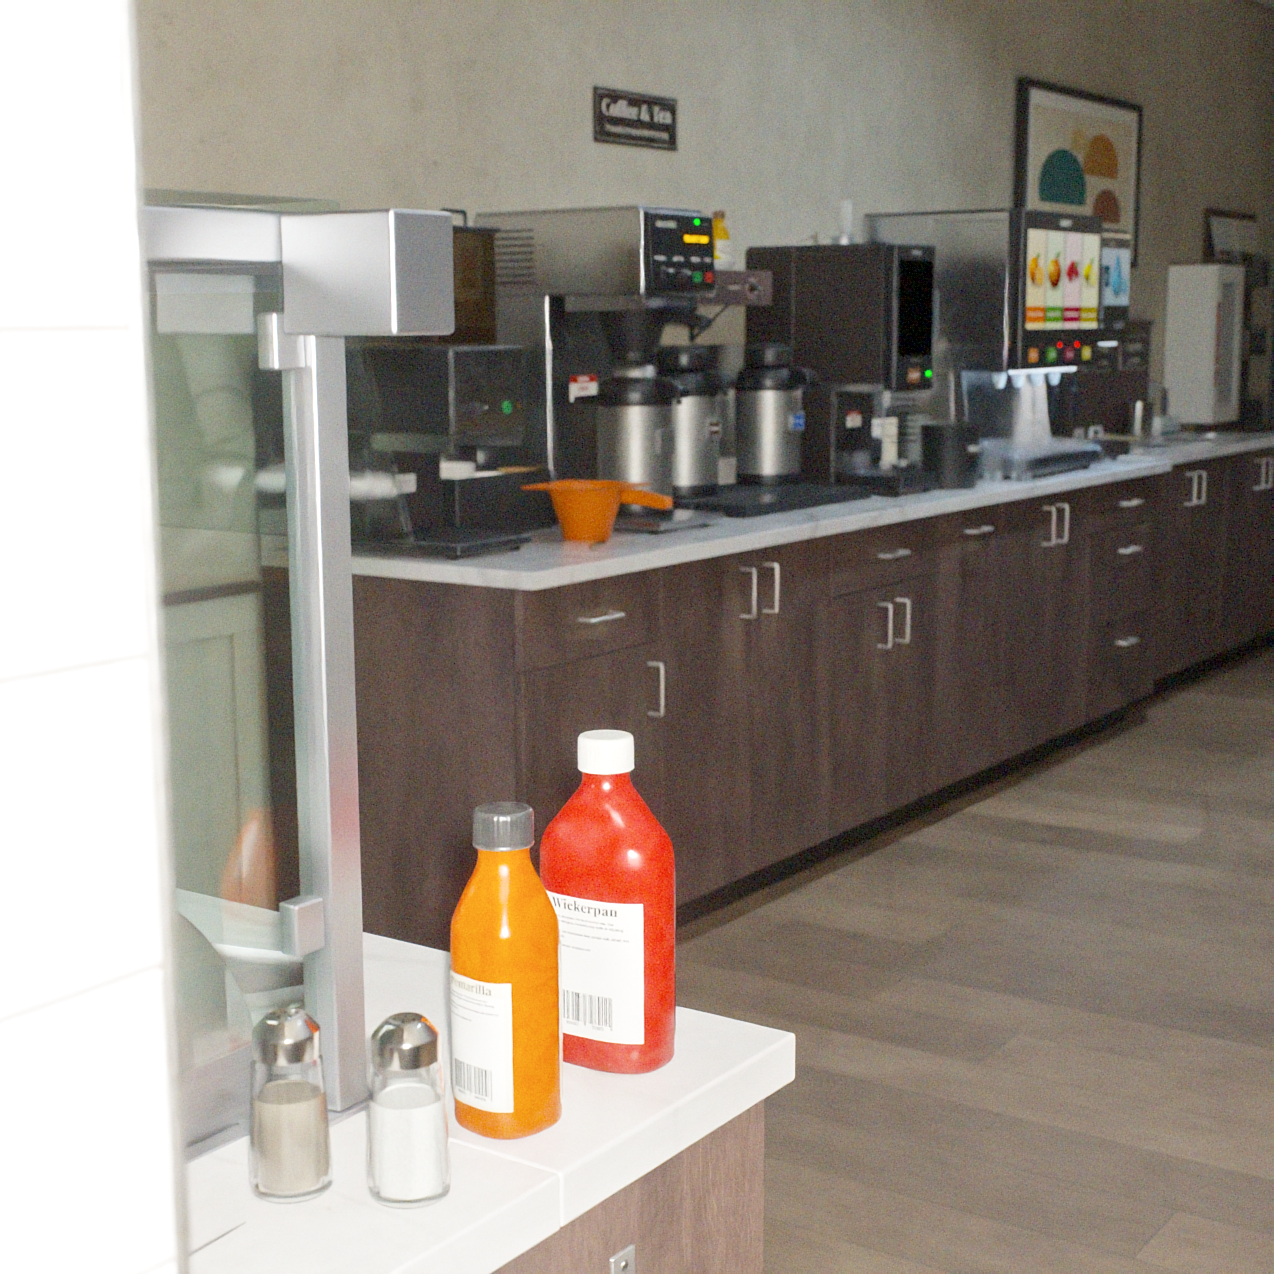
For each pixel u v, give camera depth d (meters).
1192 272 7.863
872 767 4.683
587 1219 1.060
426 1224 0.961
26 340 0.422
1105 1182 2.948
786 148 5.379
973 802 5.278
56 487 0.432
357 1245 0.939
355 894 1.082
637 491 3.921
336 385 1.034
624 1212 1.090
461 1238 0.953
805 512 4.529
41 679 0.435
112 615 0.448
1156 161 7.703
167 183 3.587
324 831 1.062
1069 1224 2.812
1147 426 7.365
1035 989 3.800
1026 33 6.599
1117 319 6.039
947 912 4.298
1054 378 5.787
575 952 1.147
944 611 4.935
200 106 3.636
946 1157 3.040
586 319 4.265
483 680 3.567
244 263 1.001
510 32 4.358
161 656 0.461
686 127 4.967
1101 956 3.995
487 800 3.602
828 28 5.509
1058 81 6.853
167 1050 0.475
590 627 3.672
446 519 3.967
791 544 4.267
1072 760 5.774
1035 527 5.364
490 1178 1.012
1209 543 6.810
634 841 1.127
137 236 0.444
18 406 0.422
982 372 5.623
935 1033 3.569
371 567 3.686
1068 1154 3.048
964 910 4.312
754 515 4.417
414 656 3.657
